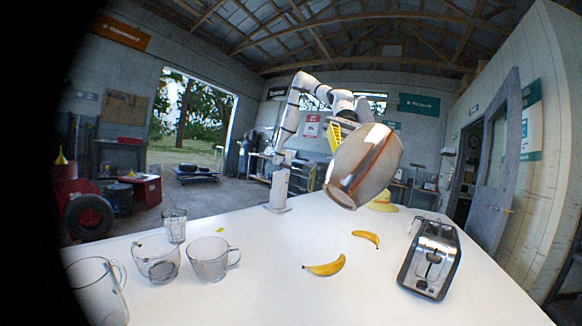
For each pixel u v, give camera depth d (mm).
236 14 1972
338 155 170
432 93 2956
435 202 2843
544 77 495
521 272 534
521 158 767
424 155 3061
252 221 580
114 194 601
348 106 384
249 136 3983
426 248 343
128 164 1321
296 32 3010
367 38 3503
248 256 367
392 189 3272
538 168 600
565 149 401
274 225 605
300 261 420
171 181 2129
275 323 200
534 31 459
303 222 710
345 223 807
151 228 849
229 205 2118
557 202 426
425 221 519
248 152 3965
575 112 336
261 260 371
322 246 537
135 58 938
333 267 388
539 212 540
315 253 482
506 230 799
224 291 223
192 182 2515
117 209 627
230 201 2280
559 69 365
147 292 114
